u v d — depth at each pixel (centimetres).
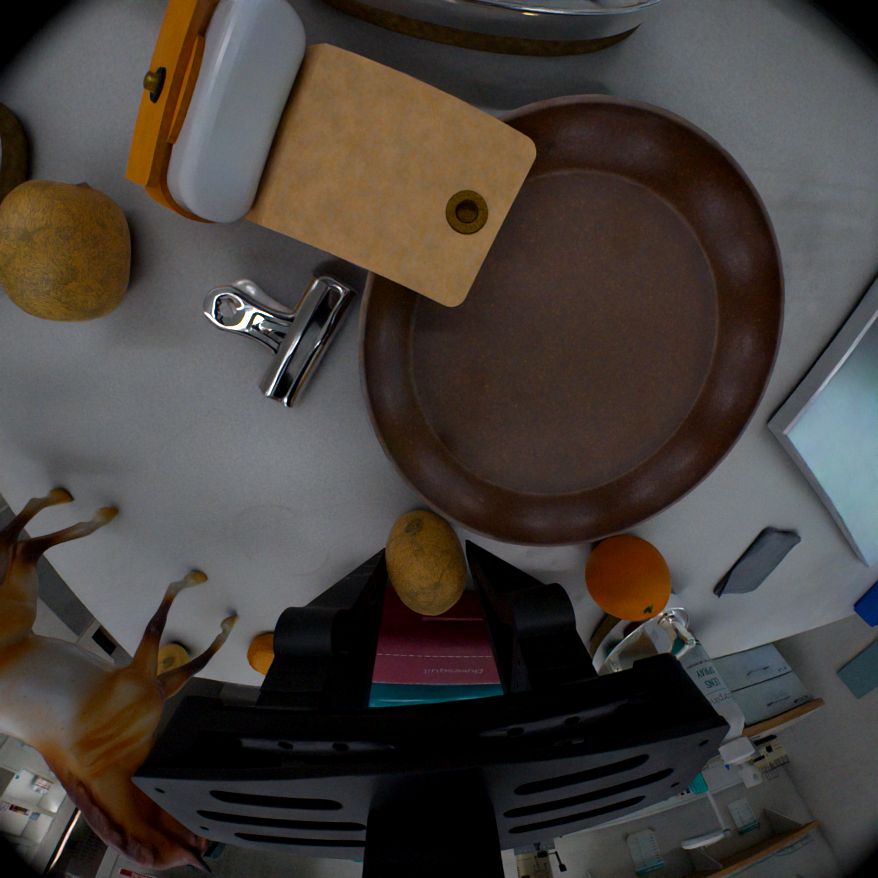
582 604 22.9
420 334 12.3
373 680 18.7
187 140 5.6
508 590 11.1
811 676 116.4
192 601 20.9
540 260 11.1
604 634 23.1
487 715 6.9
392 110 6.8
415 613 18.3
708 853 90.3
